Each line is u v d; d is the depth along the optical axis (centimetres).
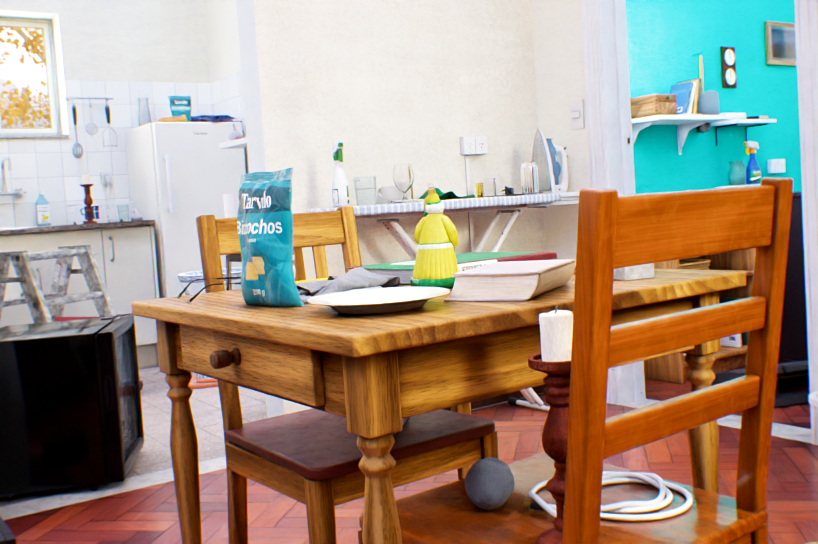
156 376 498.7
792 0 495.4
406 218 350.8
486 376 111.9
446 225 140.2
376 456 101.7
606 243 88.1
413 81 352.1
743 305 106.5
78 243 499.3
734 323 105.8
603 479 128.4
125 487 294.1
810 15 280.5
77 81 552.8
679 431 101.6
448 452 163.5
